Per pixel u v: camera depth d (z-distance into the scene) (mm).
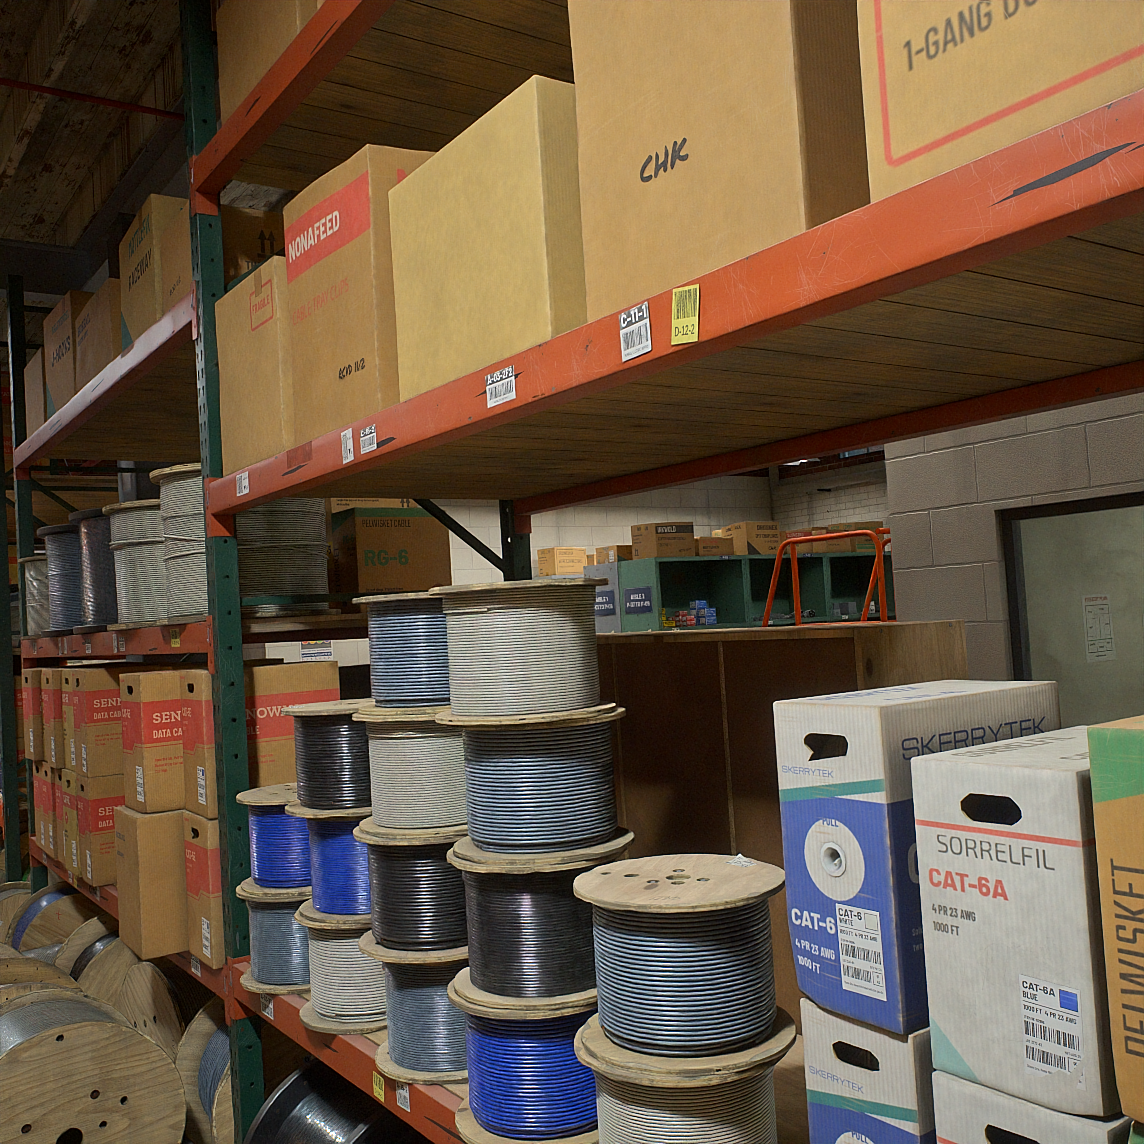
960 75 1194
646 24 1613
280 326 2820
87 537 4487
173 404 4726
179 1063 3635
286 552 3504
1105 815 1111
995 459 3822
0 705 6409
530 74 2785
